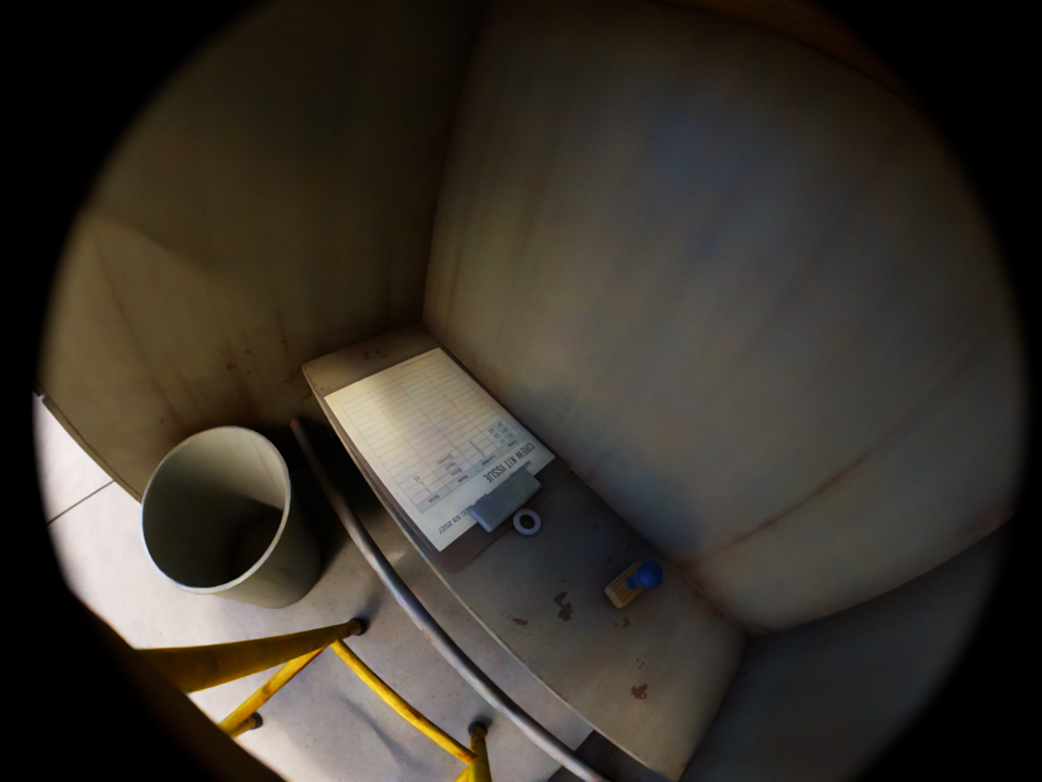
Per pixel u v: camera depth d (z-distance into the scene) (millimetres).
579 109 253
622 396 375
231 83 141
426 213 447
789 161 167
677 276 276
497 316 461
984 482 119
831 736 133
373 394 461
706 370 294
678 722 271
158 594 330
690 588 404
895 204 125
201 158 172
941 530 156
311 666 397
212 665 84
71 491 301
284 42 144
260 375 408
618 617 355
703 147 205
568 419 450
